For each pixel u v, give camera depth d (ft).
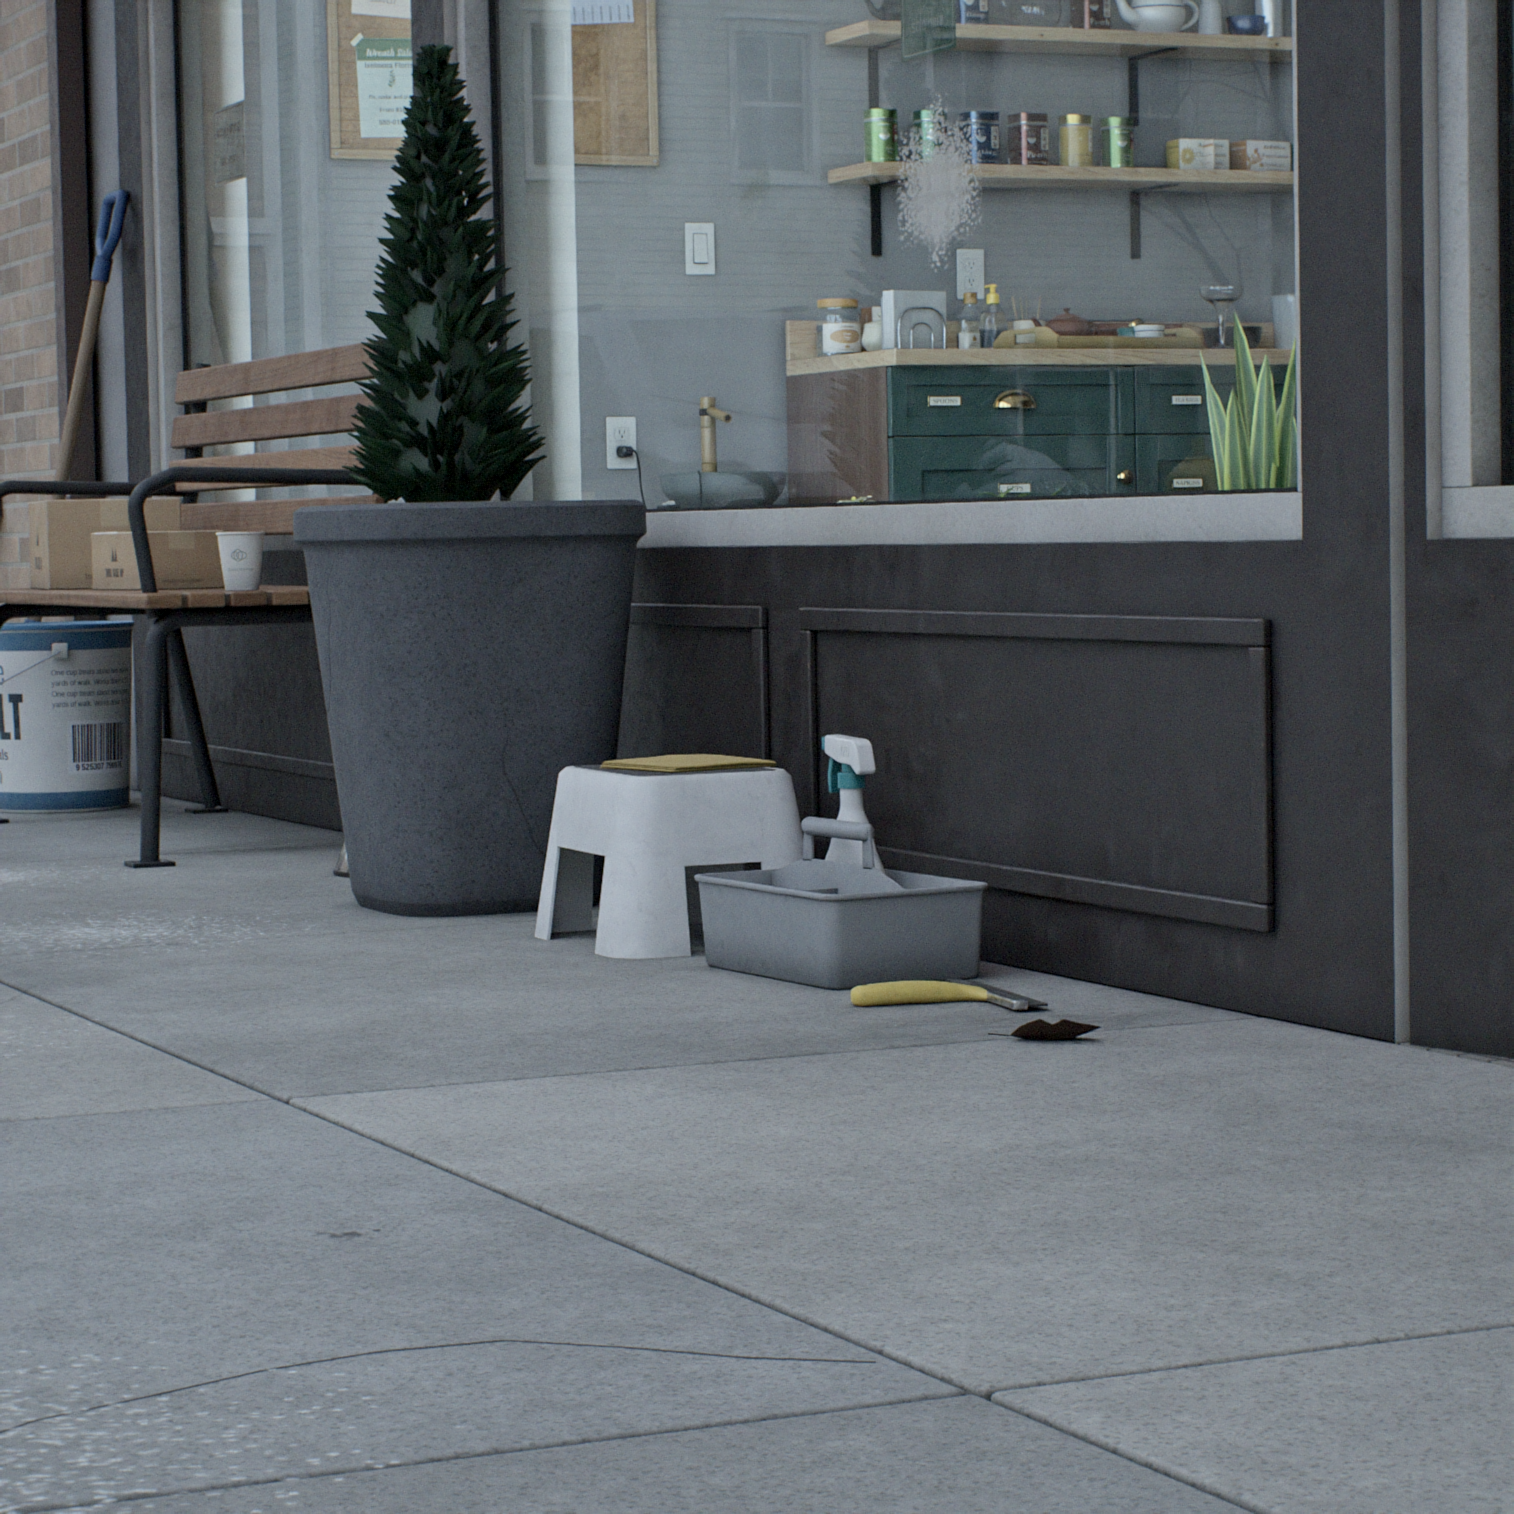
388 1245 9.307
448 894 17.248
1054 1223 9.421
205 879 19.444
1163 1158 10.349
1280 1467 6.954
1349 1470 6.922
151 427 25.855
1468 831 12.215
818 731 16.461
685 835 15.555
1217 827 13.504
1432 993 12.379
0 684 24.381
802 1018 13.456
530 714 17.260
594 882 17.573
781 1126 11.036
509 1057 12.606
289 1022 13.633
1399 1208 9.531
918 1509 6.709
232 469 20.367
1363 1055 12.250
